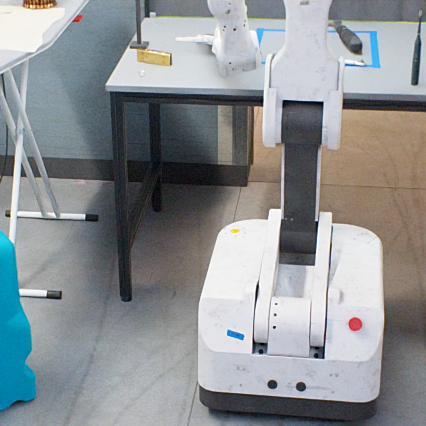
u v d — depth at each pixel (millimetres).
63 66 4419
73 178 4649
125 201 3538
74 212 4357
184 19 3996
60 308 3683
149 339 3503
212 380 3039
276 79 2972
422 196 4465
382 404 3175
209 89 3312
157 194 4320
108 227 4233
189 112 4441
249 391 3037
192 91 3322
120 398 3213
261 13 3980
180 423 3102
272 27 3892
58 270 3924
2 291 2994
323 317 2933
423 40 3734
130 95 3372
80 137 4558
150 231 4199
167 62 3498
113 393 3236
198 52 3633
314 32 2912
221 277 3095
